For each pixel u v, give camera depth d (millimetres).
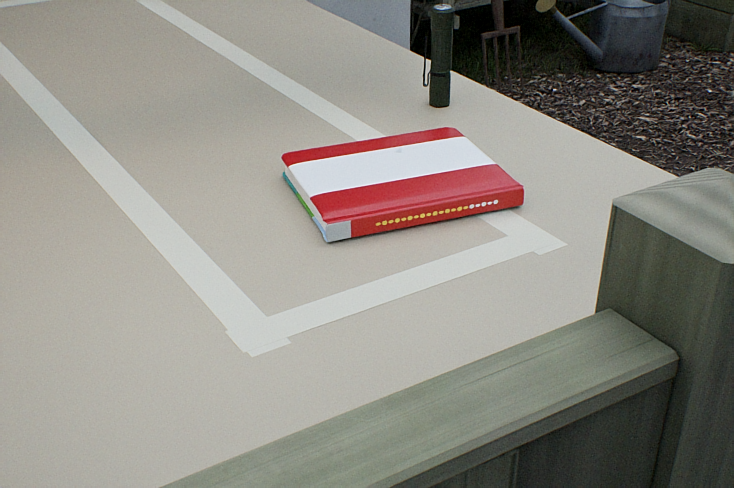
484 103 1189
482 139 1093
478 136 1100
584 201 957
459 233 903
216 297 810
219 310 793
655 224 445
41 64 1327
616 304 486
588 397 431
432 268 847
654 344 461
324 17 1511
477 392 430
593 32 3225
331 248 880
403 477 387
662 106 2967
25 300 810
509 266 850
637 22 3108
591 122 2856
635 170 1017
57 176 1018
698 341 444
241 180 1006
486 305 796
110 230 915
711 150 2693
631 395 457
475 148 1003
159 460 639
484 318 779
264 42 1406
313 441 404
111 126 1136
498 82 2998
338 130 1120
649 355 453
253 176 1014
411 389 433
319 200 905
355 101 1199
